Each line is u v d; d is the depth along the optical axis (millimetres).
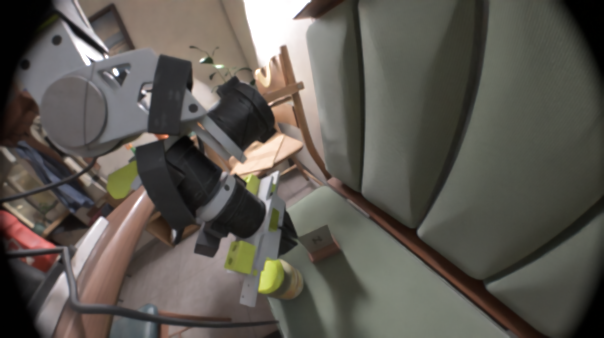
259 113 118
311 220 364
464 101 94
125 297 627
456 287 154
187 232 1036
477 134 90
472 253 122
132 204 123
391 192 235
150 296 639
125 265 70
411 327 135
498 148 75
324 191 431
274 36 461
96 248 70
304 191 1099
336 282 235
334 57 197
